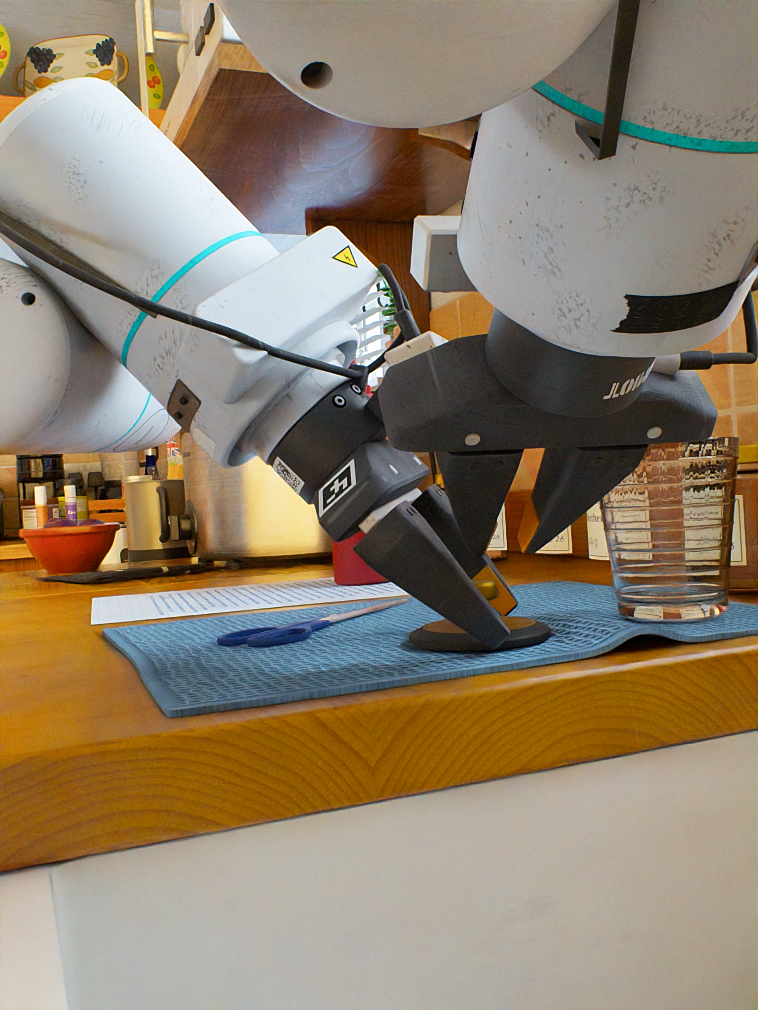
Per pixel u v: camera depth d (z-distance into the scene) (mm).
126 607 789
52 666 518
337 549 857
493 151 283
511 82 217
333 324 468
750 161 251
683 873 441
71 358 477
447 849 398
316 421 463
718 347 824
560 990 416
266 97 893
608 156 246
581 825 422
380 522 425
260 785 363
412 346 435
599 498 413
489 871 405
